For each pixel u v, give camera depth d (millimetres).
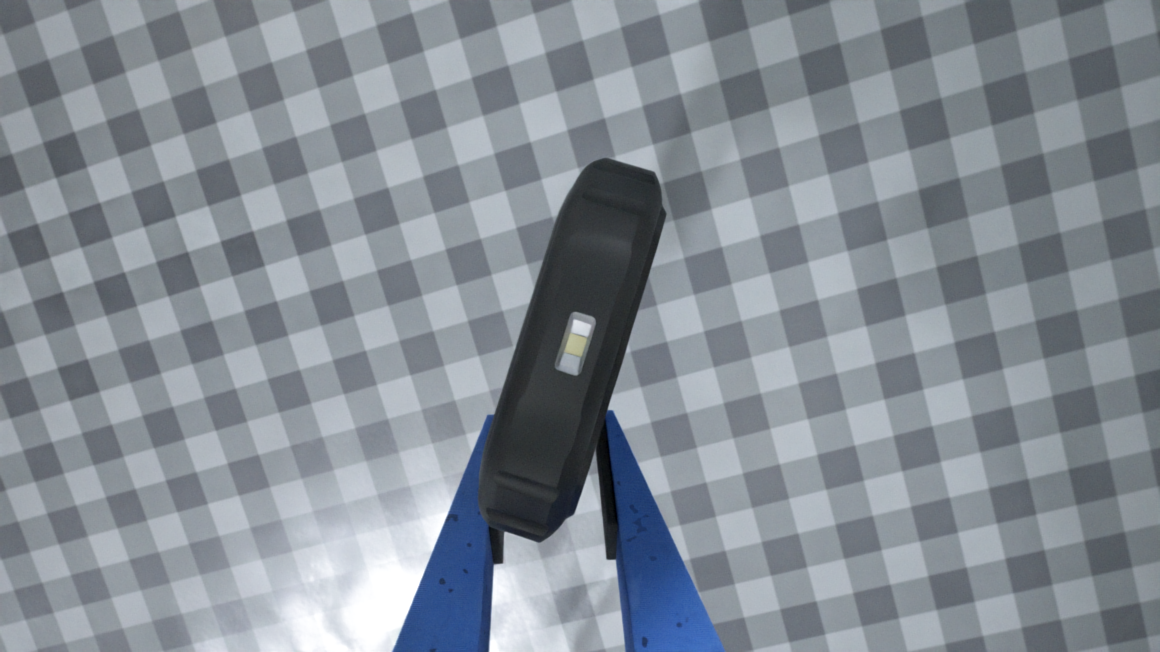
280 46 293
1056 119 271
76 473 328
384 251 301
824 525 300
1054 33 267
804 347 291
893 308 285
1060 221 275
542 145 289
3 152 310
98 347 319
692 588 119
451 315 302
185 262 310
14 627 342
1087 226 275
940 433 290
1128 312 277
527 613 317
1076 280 278
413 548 318
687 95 281
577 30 282
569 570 313
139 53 299
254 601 329
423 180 295
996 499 292
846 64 275
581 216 102
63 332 319
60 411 325
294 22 292
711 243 288
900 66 273
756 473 299
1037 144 272
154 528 328
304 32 292
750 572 305
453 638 112
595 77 284
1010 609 297
